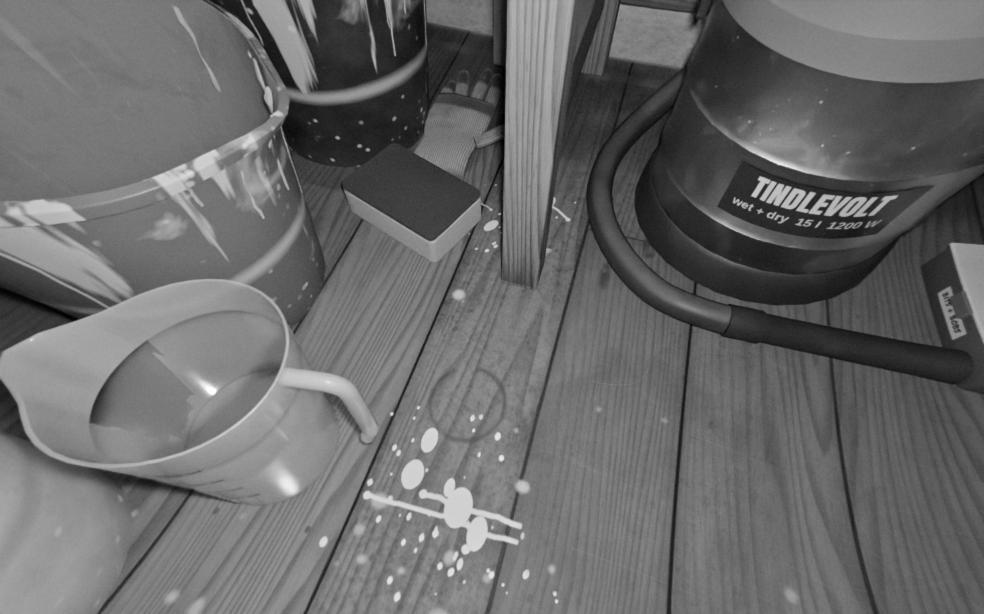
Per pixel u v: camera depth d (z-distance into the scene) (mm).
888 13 374
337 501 481
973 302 566
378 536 465
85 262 386
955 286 588
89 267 392
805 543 473
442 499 481
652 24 821
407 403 533
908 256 650
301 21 540
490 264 635
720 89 482
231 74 511
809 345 552
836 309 607
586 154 747
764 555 466
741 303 609
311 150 704
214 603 442
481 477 494
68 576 409
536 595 444
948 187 487
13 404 534
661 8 763
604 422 526
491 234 662
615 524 475
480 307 600
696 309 565
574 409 533
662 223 621
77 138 547
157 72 532
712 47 486
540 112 405
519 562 456
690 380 554
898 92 401
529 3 342
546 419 527
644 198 657
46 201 338
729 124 486
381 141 699
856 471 508
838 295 618
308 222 547
